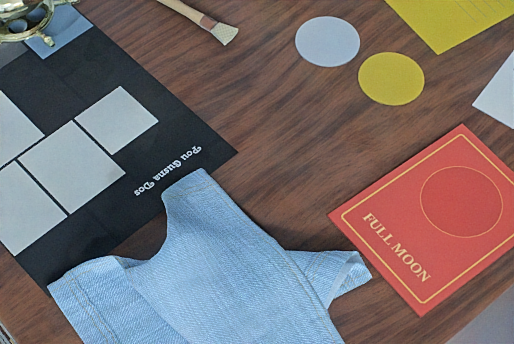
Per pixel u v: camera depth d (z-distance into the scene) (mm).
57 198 852
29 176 865
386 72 926
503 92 913
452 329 785
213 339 752
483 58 938
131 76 925
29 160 874
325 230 835
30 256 821
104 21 964
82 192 856
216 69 930
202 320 757
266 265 794
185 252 772
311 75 926
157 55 940
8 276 811
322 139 886
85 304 793
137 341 776
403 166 868
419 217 839
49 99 911
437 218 839
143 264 773
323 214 844
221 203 840
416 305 794
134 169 868
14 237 831
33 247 826
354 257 812
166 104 907
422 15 965
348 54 938
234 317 762
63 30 957
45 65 933
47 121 897
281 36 952
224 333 754
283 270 791
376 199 849
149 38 952
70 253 823
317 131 891
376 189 855
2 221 840
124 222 839
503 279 809
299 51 940
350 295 802
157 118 899
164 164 871
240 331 757
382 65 930
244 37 952
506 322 1046
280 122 896
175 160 874
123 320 786
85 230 835
